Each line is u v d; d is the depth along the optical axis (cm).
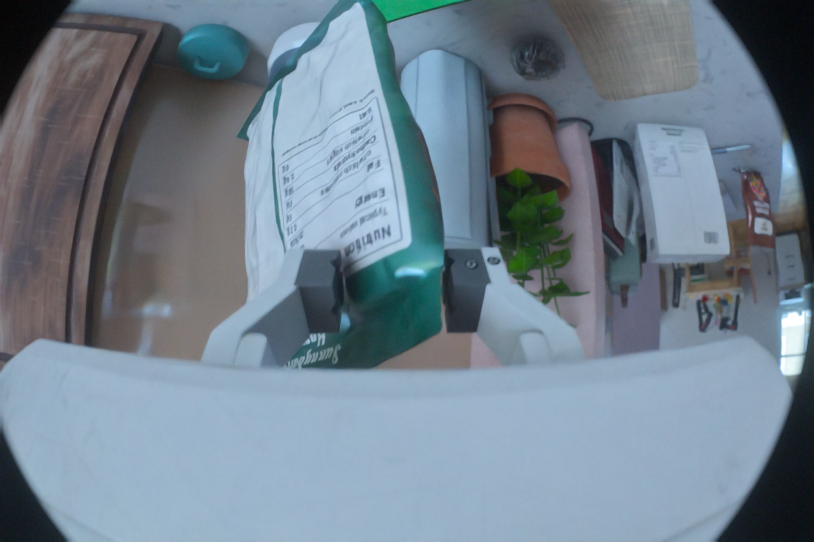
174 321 41.9
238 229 48.0
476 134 42.0
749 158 47.5
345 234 11.0
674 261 49.6
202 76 43.5
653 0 24.9
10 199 24.1
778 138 36.8
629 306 129.7
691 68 32.9
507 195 48.8
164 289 41.5
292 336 9.4
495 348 9.5
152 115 41.5
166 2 29.8
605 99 46.5
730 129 42.0
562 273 55.1
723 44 25.6
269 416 5.3
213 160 46.6
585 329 50.1
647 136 49.3
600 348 49.4
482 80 44.9
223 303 45.9
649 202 49.4
